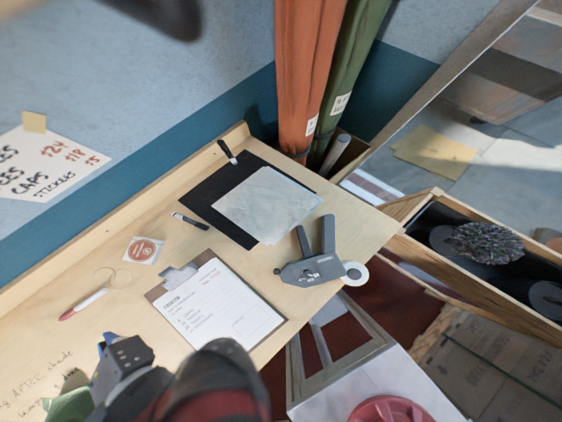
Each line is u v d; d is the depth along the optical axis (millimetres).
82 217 382
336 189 491
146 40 236
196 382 145
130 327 412
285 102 375
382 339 422
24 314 426
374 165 1480
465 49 350
